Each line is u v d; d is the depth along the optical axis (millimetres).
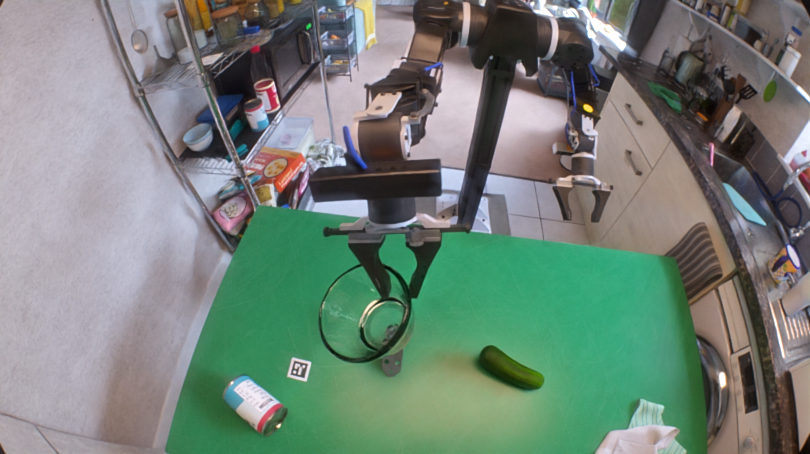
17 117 316
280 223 799
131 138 770
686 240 761
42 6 265
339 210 1774
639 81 1125
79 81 495
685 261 758
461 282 702
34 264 426
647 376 533
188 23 546
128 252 820
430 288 693
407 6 4700
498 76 635
